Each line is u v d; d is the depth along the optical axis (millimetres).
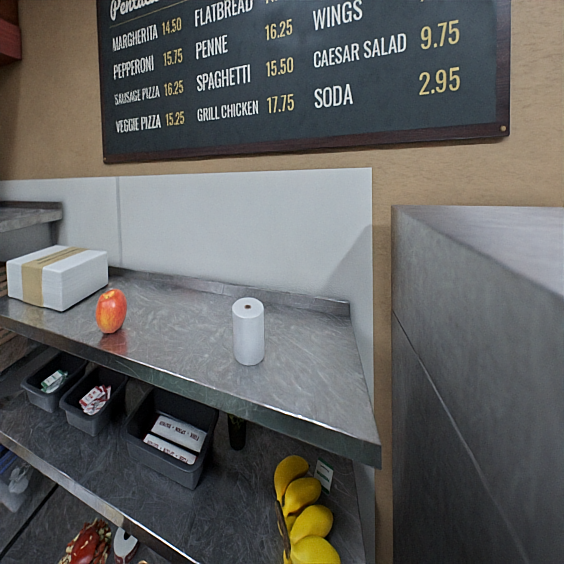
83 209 977
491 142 501
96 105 928
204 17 725
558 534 175
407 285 449
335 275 625
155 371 472
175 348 520
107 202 924
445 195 533
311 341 521
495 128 488
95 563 745
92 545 764
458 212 433
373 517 613
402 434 488
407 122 543
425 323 378
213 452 627
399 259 488
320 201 632
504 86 481
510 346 215
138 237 872
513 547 215
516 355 208
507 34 476
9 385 885
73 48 964
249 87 680
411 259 428
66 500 916
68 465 614
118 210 903
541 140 473
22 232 933
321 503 524
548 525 182
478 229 330
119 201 899
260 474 578
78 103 965
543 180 474
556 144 465
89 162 955
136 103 836
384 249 582
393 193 570
